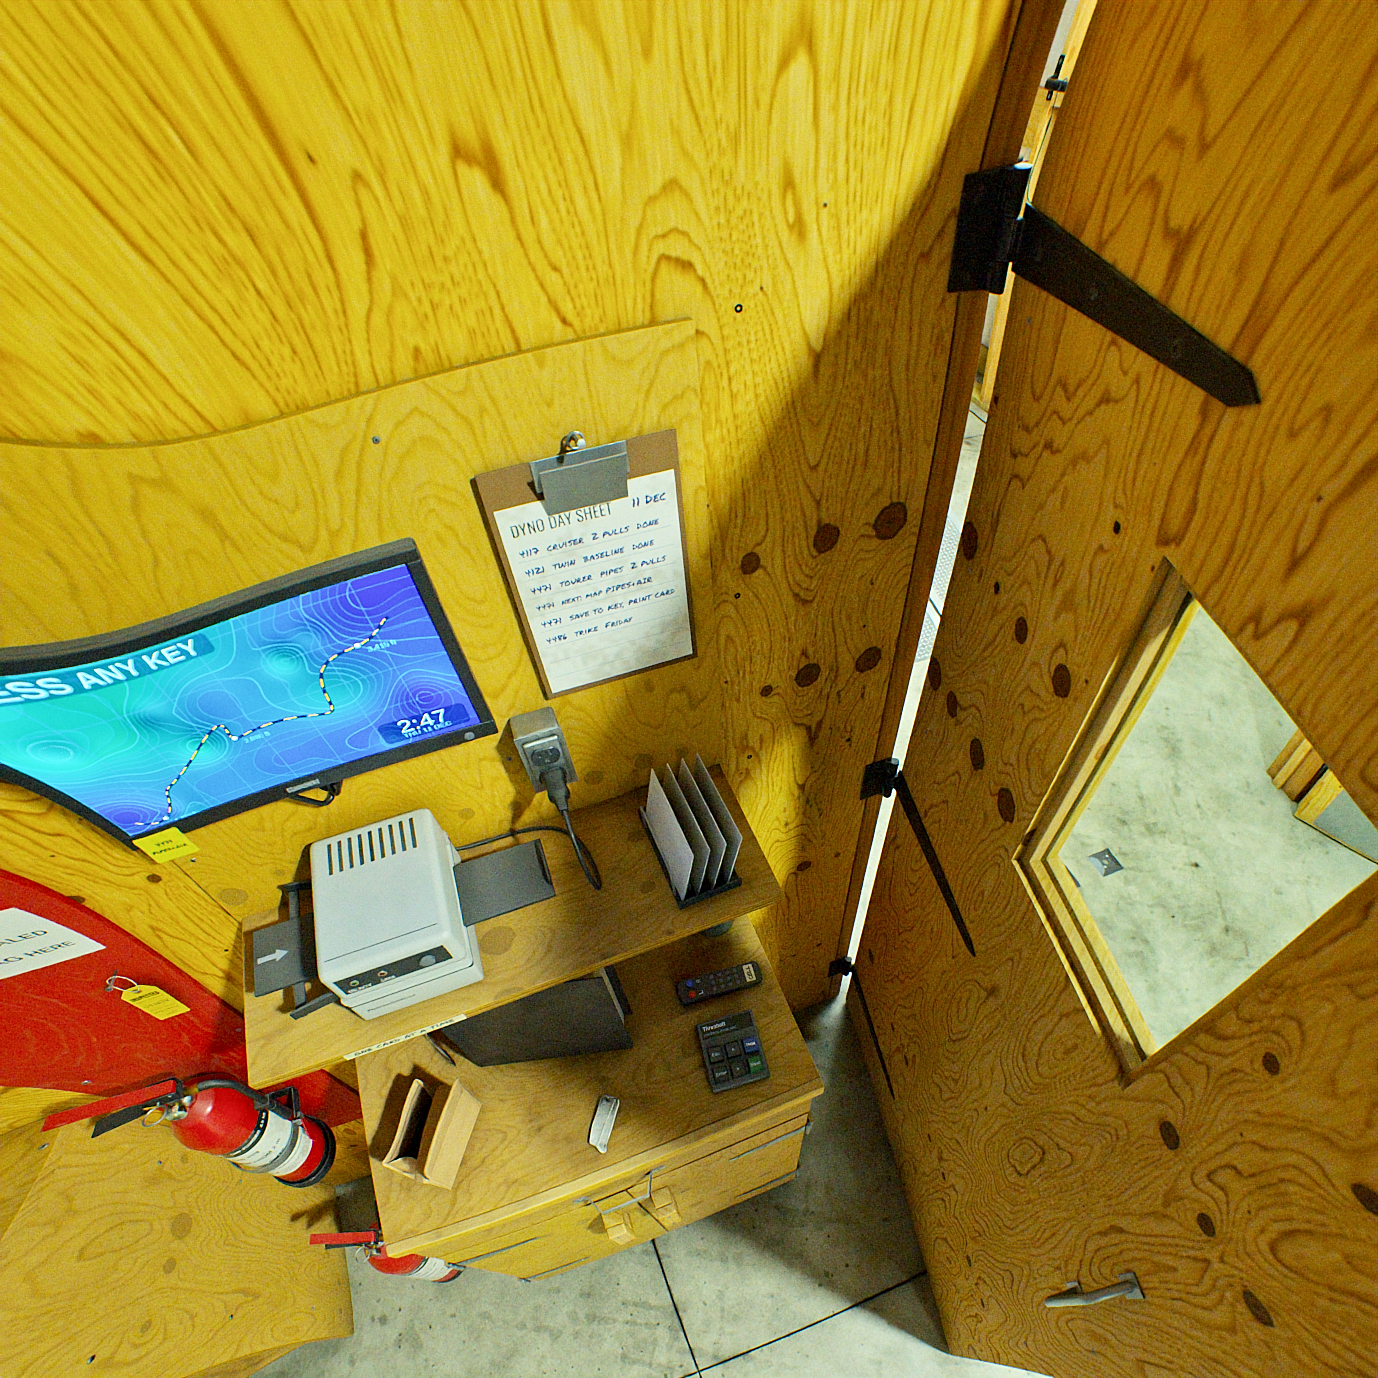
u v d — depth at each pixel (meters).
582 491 0.679
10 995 0.902
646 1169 1.164
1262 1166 0.552
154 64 0.440
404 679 0.697
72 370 0.498
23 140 0.449
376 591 0.607
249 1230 1.452
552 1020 1.068
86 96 0.443
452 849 0.963
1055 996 0.885
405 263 0.505
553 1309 1.736
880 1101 1.963
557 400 0.623
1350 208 0.398
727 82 0.500
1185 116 0.480
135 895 0.864
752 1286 1.766
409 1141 1.073
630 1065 1.191
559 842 1.018
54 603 0.579
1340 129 0.408
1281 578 0.450
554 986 0.973
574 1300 1.749
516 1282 1.773
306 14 0.439
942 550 3.311
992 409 0.775
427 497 0.644
